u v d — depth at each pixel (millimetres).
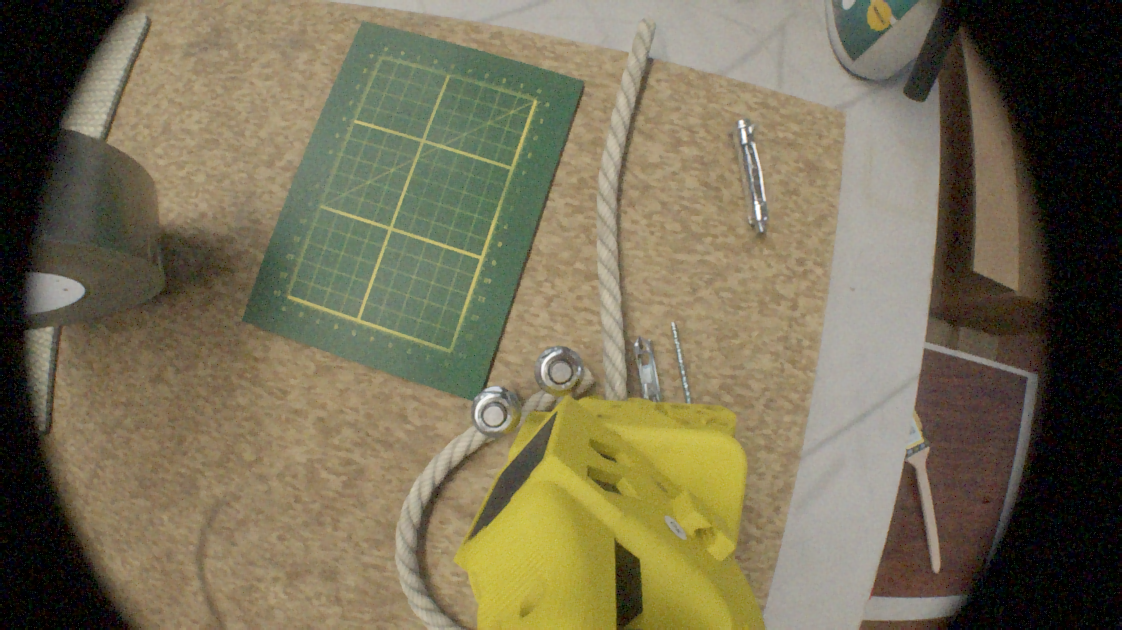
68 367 223
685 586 76
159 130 236
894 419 245
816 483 242
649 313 231
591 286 231
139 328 226
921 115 262
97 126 230
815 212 236
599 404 136
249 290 229
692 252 233
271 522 219
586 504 76
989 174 675
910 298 252
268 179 234
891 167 258
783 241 235
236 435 222
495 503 88
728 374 228
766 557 221
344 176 231
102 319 226
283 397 225
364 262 227
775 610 236
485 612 66
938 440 815
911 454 784
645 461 110
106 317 226
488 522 82
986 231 664
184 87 238
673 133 239
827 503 241
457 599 217
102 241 148
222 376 225
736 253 234
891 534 799
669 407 136
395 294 226
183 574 215
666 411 135
